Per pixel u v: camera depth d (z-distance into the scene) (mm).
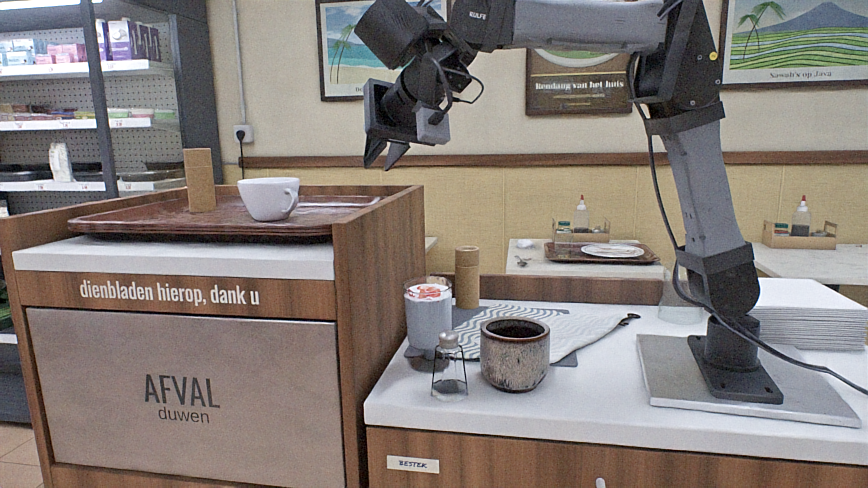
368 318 722
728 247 658
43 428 779
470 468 665
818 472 588
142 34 2402
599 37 611
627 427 615
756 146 2347
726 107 2337
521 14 600
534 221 2583
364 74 2578
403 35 602
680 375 704
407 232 932
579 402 662
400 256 887
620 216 2506
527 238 2605
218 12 2662
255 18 2635
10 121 2640
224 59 2705
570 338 828
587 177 2498
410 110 659
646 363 742
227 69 2712
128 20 2315
